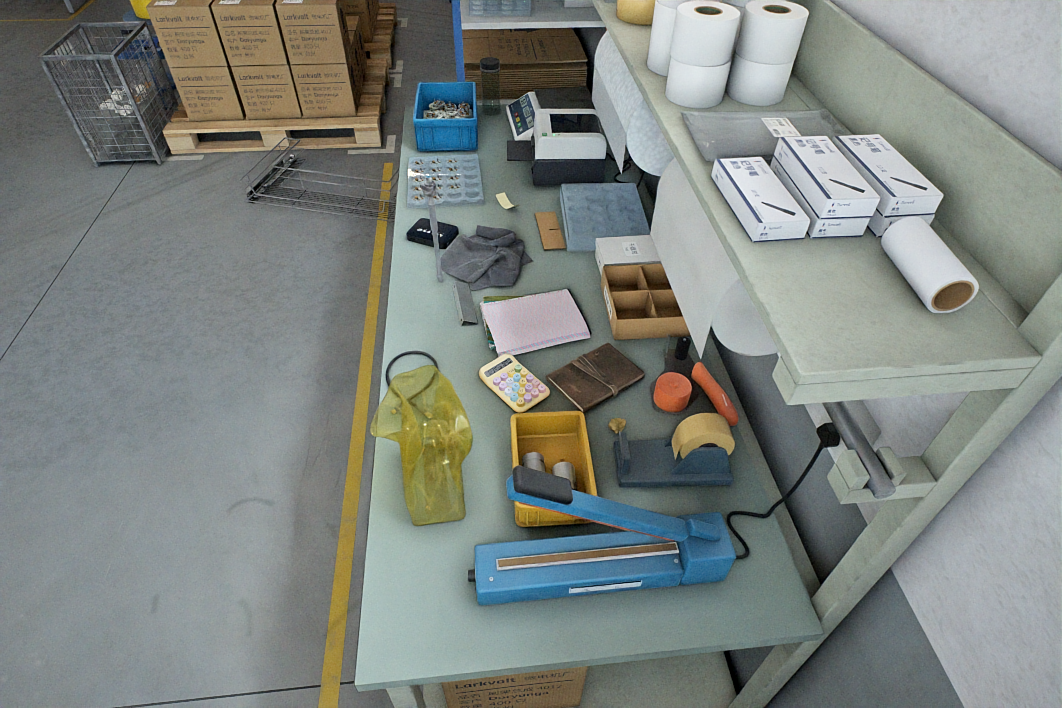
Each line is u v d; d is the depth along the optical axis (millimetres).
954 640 821
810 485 1162
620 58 1447
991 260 684
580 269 1682
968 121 703
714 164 803
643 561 1041
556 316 1506
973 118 695
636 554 1043
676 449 1186
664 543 1058
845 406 795
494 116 2313
